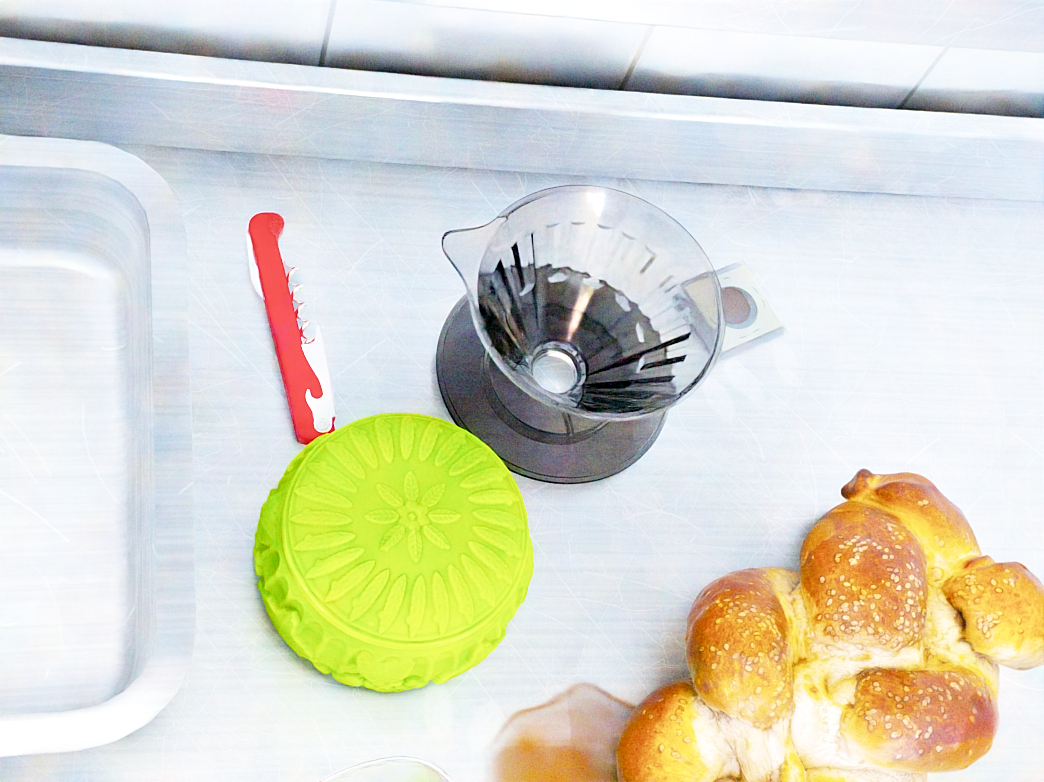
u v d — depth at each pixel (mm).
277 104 780
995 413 855
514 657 741
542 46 800
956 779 766
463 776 714
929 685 700
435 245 821
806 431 825
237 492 744
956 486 831
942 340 866
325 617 666
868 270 875
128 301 762
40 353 749
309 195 816
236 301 783
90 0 748
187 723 697
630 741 710
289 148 814
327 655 682
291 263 798
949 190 898
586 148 833
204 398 759
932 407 848
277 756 700
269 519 691
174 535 662
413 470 685
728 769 706
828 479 816
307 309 790
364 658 674
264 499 745
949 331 870
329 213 814
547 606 755
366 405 776
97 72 750
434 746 716
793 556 794
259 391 766
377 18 772
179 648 643
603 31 792
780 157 854
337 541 664
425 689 726
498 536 682
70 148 723
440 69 811
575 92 804
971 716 702
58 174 722
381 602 661
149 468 684
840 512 754
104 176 722
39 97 764
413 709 721
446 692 727
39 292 761
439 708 724
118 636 703
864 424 834
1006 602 738
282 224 794
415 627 661
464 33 786
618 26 790
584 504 780
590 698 741
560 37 794
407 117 797
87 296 766
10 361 744
